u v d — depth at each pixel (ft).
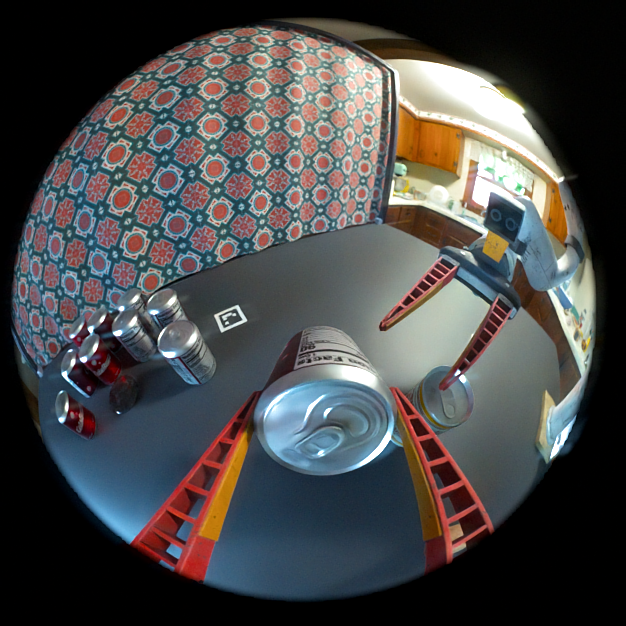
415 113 3.428
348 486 0.532
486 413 0.654
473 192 4.442
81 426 0.350
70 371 0.454
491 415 0.632
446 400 0.472
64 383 0.550
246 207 1.586
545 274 0.319
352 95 1.224
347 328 1.178
